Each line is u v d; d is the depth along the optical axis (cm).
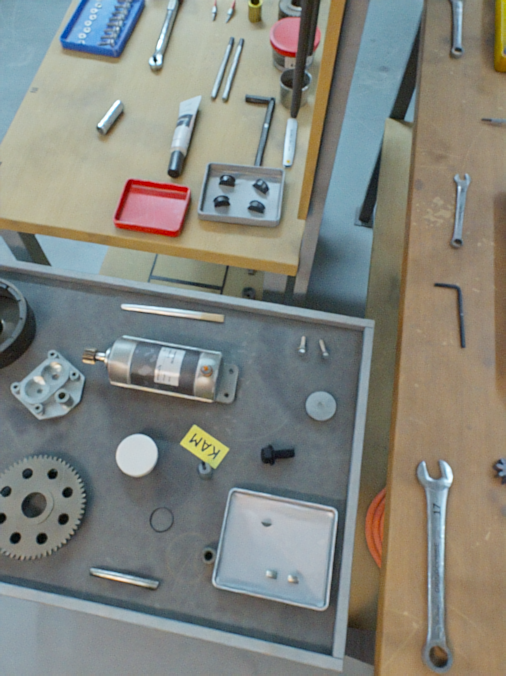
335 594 63.7
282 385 75.0
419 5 245.3
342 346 77.5
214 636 60.7
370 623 98.8
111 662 135.5
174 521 67.3
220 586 62.5
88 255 188.3
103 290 81.9
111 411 73.6
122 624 139.1
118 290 81.8
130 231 81.6
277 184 85.0
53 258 187.8
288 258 79.3
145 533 66.7
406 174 144.5
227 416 73.1
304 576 64.3
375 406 116.6
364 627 98.5
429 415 68.9
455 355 72.4
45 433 72.3
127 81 95.7
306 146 88.8
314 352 77.2
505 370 71.5
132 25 100.8
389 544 62.3
